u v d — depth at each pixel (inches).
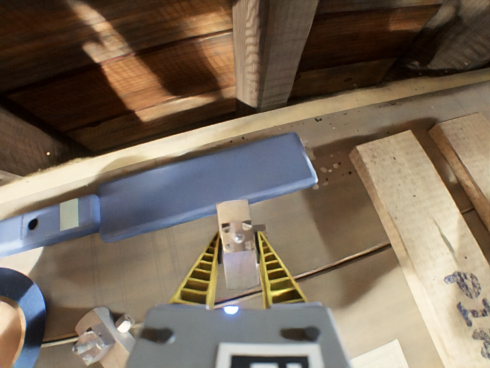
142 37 12.09
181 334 3.05
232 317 3.38
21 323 7.37
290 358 2.72
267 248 6.82
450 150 10.36
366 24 15.52
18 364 7.08
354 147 10.34
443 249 8.44
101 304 8.75
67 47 11.03
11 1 8.24
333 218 9.96
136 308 8.71
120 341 7.44
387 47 18.75
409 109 12.17
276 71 10.13
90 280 9.11
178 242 9.71
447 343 7.18
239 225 6.81
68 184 10.83
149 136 22.87
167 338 2.90
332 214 10.03
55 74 12.30
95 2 9.45
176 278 9.16
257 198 9.76
